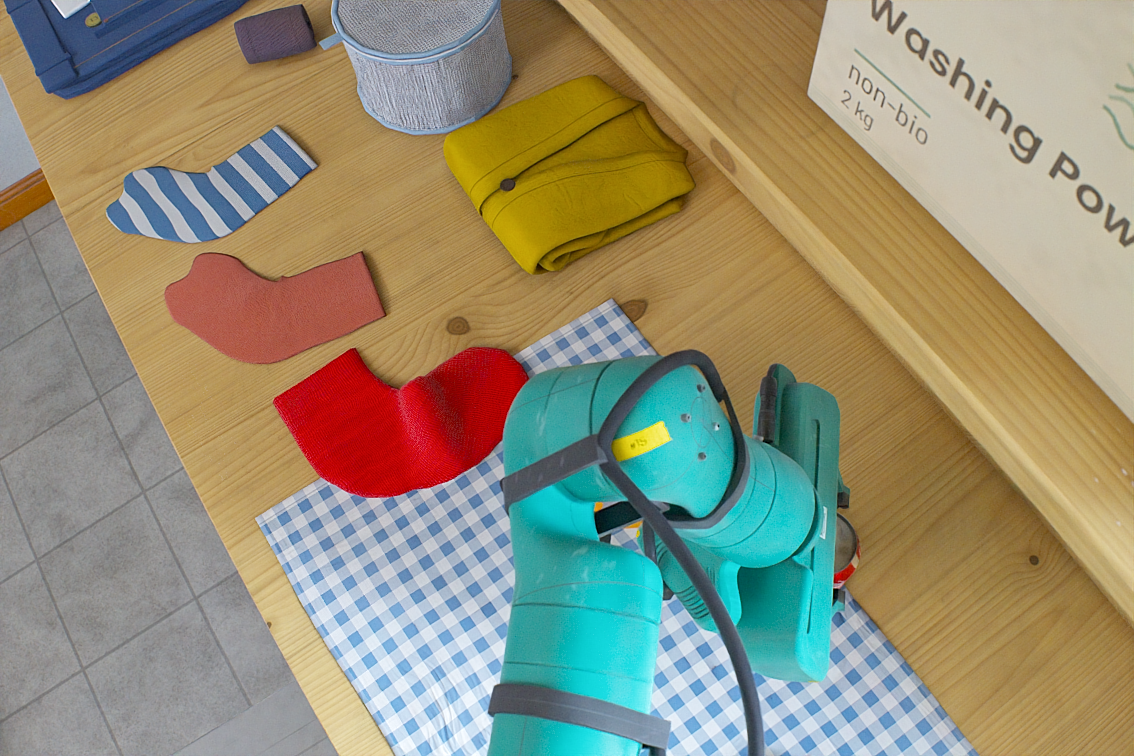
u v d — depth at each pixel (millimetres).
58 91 1090
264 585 835
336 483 864
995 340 416
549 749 401
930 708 751
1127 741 726
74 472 1883
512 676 425
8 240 2147
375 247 975
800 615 587
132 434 1910
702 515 498
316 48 1101
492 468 866
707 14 509
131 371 1972
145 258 992
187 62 1110
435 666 794
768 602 602
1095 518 379
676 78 491
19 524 1843
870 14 402
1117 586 377
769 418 627
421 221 985
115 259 995
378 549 841
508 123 974
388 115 1047
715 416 477
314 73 1085
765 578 608
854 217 448
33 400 1960
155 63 1114
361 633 810
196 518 1824
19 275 2101
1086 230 360
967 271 432
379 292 953
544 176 940
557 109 994
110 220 1015
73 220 1022
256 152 1035
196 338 946
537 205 923
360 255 968
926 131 414
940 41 374
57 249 2123
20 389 1974
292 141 1035
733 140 472
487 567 828
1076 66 319
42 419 1939
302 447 881
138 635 1733
